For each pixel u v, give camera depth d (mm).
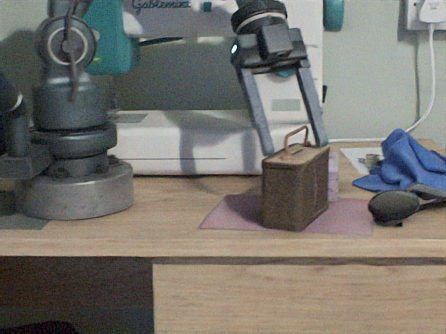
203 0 1106
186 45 1390
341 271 893
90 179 954
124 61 1133
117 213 978
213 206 1000
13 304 1449
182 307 915
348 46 1373
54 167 966
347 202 1003
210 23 1113
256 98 924
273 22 936
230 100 1409
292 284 900
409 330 905
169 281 908
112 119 1199
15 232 912
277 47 915
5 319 1541
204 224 925
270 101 1122
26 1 1388
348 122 1406
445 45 1363
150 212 980
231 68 1395
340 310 904
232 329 918
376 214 904
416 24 1324
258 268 898
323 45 1376
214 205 1005
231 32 1119
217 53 1390
